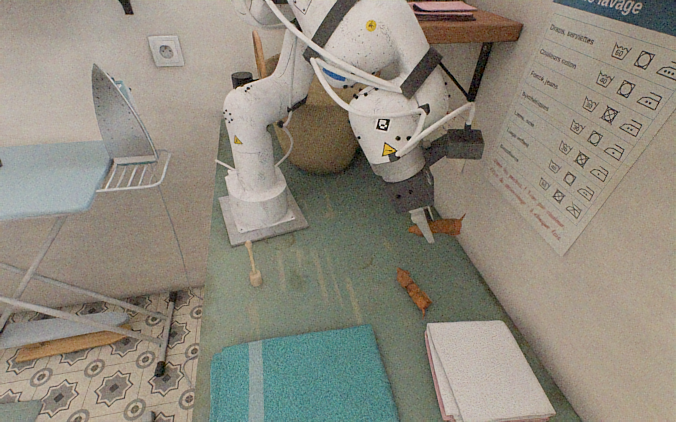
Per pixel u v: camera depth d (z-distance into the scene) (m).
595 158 0.402
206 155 1.243
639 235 0.365
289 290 0.618
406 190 0.452
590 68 0.396
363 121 0.400
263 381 0.474
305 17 0.384
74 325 1.408
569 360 0.475
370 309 0.591
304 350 0.508
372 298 0.609
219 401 0.449
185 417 1.261
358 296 0.612
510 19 0.505
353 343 0.519
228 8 0.958
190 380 1.363
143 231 1.413
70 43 0.940
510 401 0.447
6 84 0.973
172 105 1.102
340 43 0.377
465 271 0.662
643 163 0.353
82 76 0.998
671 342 0.346
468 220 0.682
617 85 0.368
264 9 0.433
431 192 0.457
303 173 0.912
